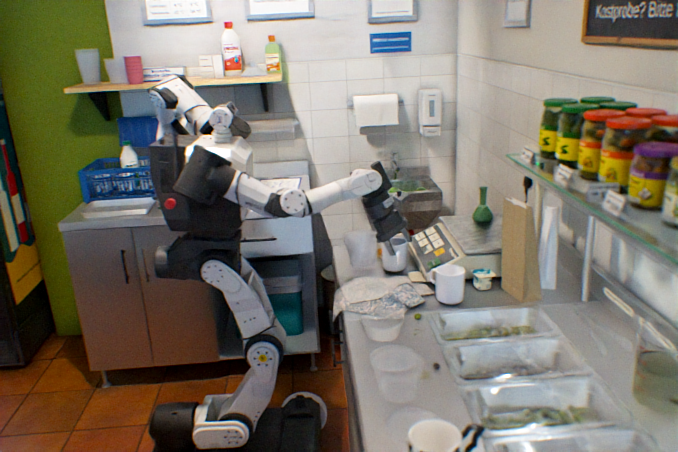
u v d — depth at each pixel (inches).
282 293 121.89
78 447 102.86
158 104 84.51
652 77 57.11
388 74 126.60
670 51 54.09
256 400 86.59
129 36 120.87
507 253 69.85
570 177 51.51
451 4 123.06
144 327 114.37
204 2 119.61
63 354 133.07
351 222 136.62
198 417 87.65
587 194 46.93
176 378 121.72
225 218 75.29
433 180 134.74
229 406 87.90
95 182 115.99
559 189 50.79
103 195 118.90
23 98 123.31
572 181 51.39
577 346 59.24
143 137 124.55
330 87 126.65
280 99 126.75
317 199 71.75
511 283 70.14
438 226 84.67
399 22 123.51
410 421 49.49
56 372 126.09
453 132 131.53
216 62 117.93
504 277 71.53
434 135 127.46
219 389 117.29
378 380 55.33
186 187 66.90
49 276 136.02
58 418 110.92
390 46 124.75
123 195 119.25
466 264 73.73
